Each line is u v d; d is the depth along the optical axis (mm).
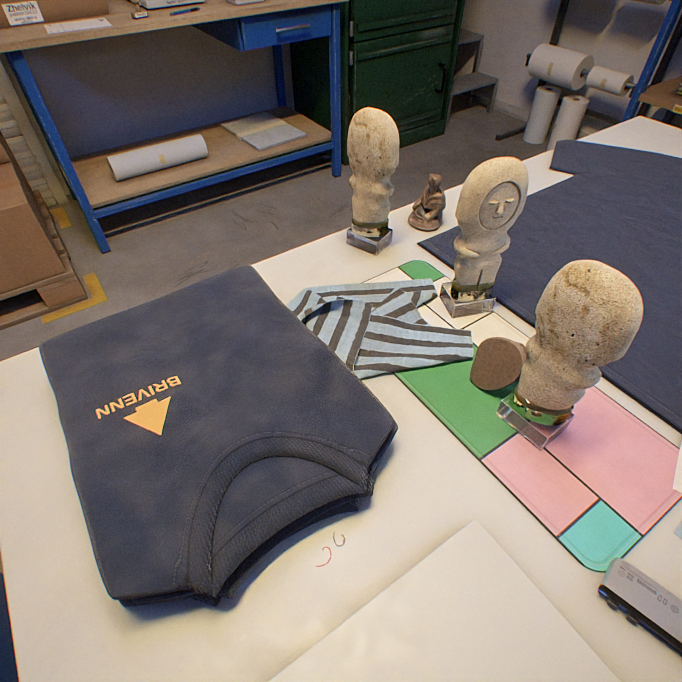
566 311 373
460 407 514
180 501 390
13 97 2048
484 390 531
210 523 379
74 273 1781
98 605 381
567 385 413
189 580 352
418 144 2894
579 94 2774
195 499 391
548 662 339
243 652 357
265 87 2746
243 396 463
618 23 2455
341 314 598
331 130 2425
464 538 402
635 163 927
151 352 511
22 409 522
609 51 2545
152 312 562
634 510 430
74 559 407
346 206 2371
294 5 1890
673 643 350
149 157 2111
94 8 1705
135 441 429
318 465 418
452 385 536
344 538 418
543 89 2710
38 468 470
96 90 2278
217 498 394
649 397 518
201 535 372
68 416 444
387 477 459
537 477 454
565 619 358
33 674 349
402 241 749
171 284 1937
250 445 428
